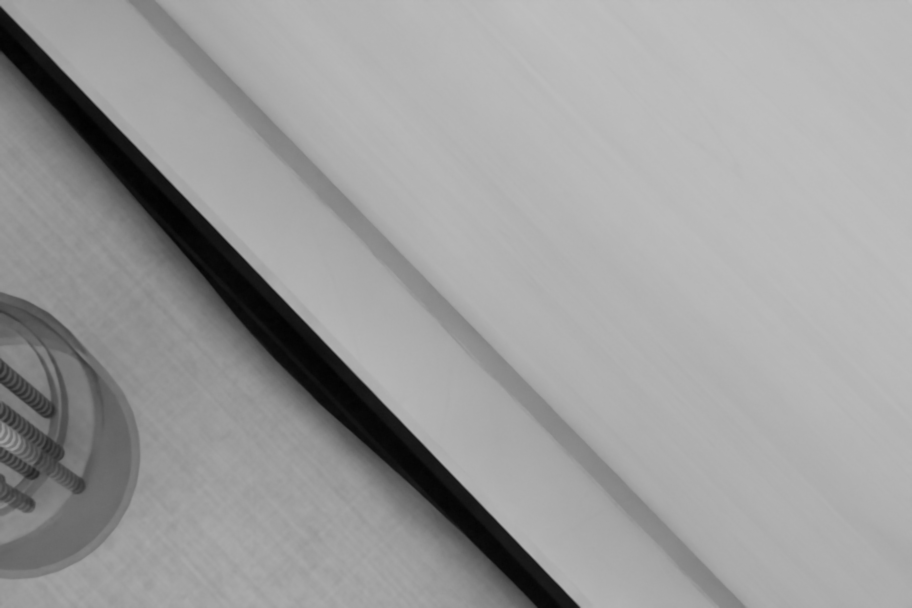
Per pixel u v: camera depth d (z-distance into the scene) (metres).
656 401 0.610
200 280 0.881
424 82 0.539
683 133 0.399
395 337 0.787
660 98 0.394
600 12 0.384
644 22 0.369
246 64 0.736
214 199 0.801
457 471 0.790
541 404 0.772
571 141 0.468
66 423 0.860
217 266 1.375
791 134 0.352
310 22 0.595
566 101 0.446
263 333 1.385
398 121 0.602
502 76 0.473
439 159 0.596
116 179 0.889
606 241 0.512
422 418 0.789
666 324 0.527
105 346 0.865
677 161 0.415
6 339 0.865
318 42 0.608
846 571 0.578
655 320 0.534
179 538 0.853
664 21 0.360
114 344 0.865
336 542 0.854
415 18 0.496
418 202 0.673
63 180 0.875
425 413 0.788
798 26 0.315
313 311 0.795
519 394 0.772
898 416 0.427
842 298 0.397
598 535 0.776
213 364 0.864
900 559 0.518
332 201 0.783
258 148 0.793
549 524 0.781
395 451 1.358
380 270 0.786
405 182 0.664
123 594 0.850
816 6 0.304
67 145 0.881
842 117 0.328
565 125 0.462
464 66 0.493
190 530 0.854
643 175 0.442
